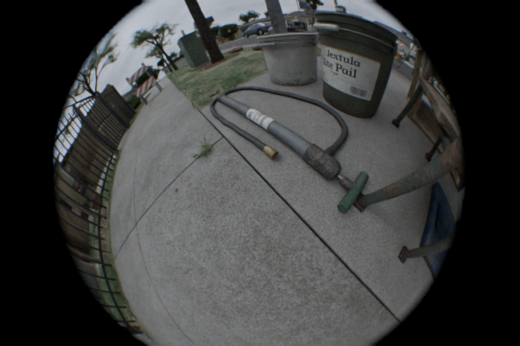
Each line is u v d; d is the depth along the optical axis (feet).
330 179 0.864
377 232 0.629
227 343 0.361
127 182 1.884
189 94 2.927
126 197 1.652
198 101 2.251
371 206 0.739
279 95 1.650
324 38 0.653
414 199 0.560
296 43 1.034
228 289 0.716
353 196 0.708
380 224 0.646
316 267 0.675
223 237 0.941
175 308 0.608
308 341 0.286
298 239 0.808
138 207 1.393
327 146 1.085
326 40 0.652
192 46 4.686
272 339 0.379
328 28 0.440
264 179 1.163
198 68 5.809
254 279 0.731
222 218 1.020
